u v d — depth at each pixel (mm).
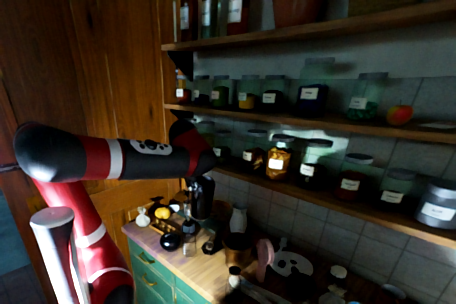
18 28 1027
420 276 1019
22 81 1088
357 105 856
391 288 1019
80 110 1277
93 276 695
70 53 1168
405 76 864
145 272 1584
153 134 1615
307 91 918
